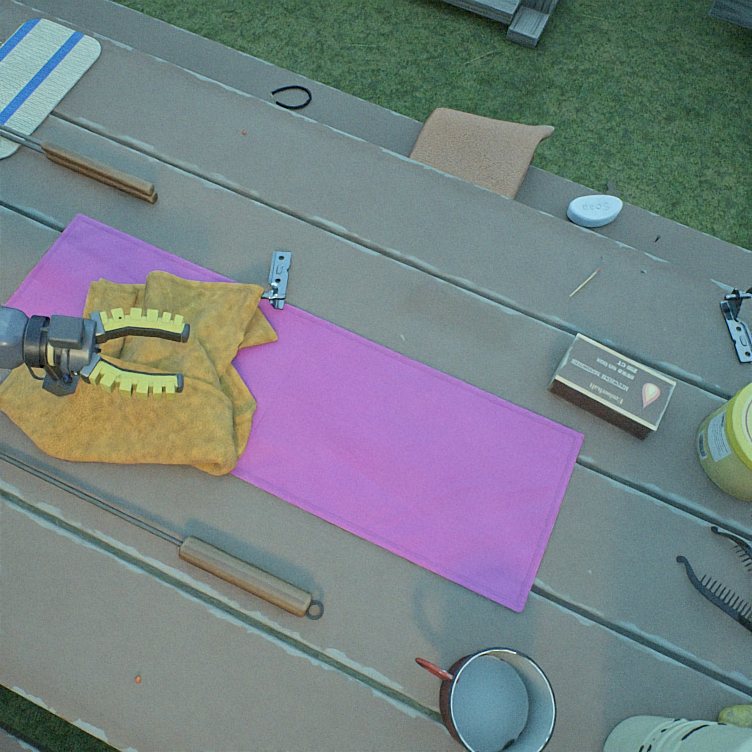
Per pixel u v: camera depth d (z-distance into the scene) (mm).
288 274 802
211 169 864
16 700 1279
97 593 661
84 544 678
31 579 663
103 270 795
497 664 648
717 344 797
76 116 888
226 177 860
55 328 567
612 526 707
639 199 1802
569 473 724
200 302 780
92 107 895
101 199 839
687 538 706
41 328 574
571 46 2011
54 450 695
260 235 829
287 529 692
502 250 835
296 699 632
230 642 649
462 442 732
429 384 757
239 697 630
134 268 798
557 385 743
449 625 663
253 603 663
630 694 646
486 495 710
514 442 735
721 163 1862
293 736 620
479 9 1977
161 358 725
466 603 672
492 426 741
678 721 549
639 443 745
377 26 2009
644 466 735
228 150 877
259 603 663
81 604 656
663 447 745
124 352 748
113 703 624
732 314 805
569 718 636
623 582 685
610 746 610
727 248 1219
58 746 1252
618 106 1927
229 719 623
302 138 890
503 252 834
